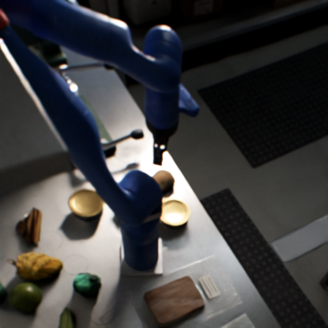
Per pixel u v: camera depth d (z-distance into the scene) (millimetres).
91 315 1219
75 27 815
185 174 2498
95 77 1546
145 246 1158
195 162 2542
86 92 1516
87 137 898
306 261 2399
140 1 2486
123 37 840
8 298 1205
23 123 447
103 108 1502
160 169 1408
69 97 867
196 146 2587
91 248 1297
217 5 2673
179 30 2634
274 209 2501
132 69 867
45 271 1202
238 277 1335
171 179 1392
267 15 2802
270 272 2331
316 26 3139
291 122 2768
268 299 2267
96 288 1207
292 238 2441
